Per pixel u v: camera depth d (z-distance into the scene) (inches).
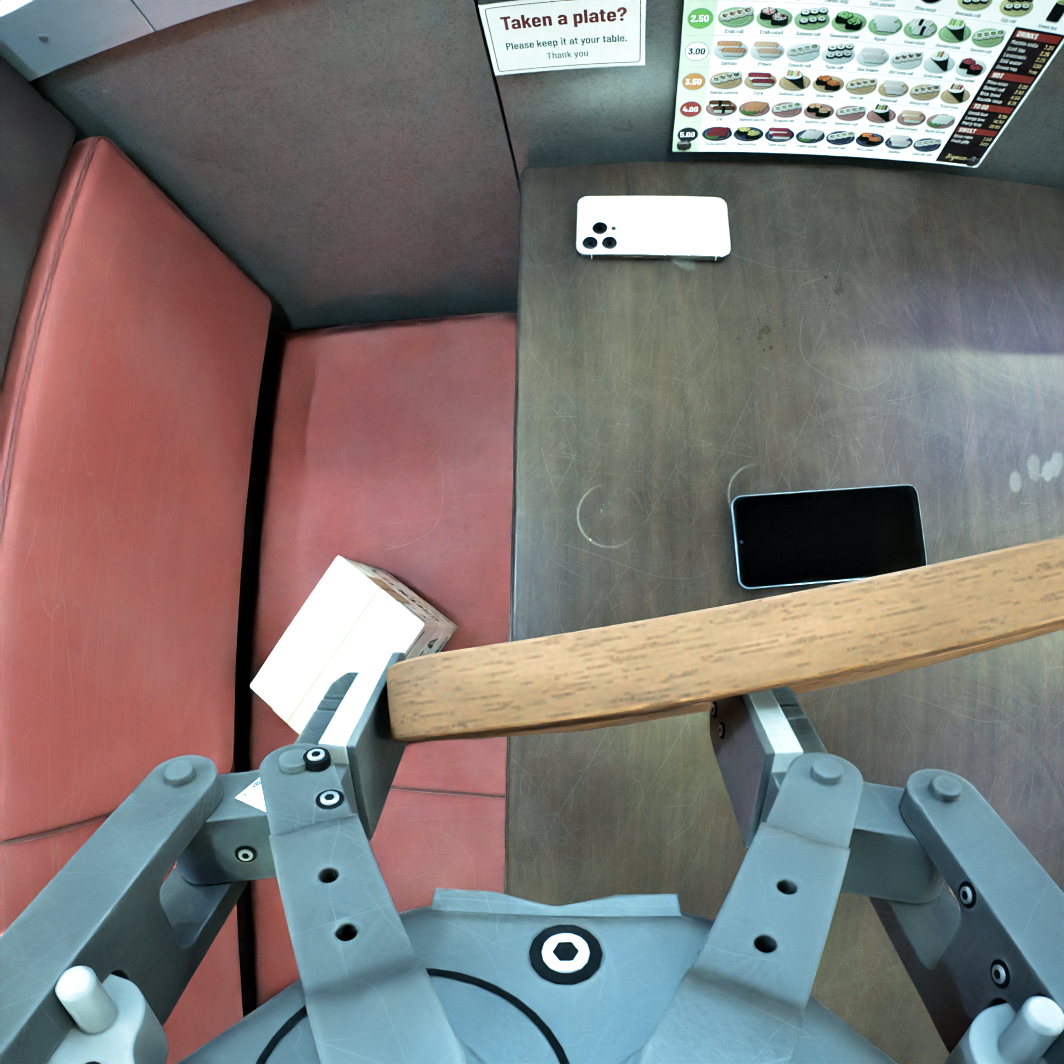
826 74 17.34
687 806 18.99
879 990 16.91
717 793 18.91
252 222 27.43
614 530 20.71
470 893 2.89
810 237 21.29
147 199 21.94
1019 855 2.66
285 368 36.35
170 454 24.65
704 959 2.20
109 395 20.88
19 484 17.32
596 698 3.96
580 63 18.10
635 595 20.29
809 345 20.68
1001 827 2.88
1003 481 18.92
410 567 33.04
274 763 3.73
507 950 2.52
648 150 22.87
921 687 18.40
